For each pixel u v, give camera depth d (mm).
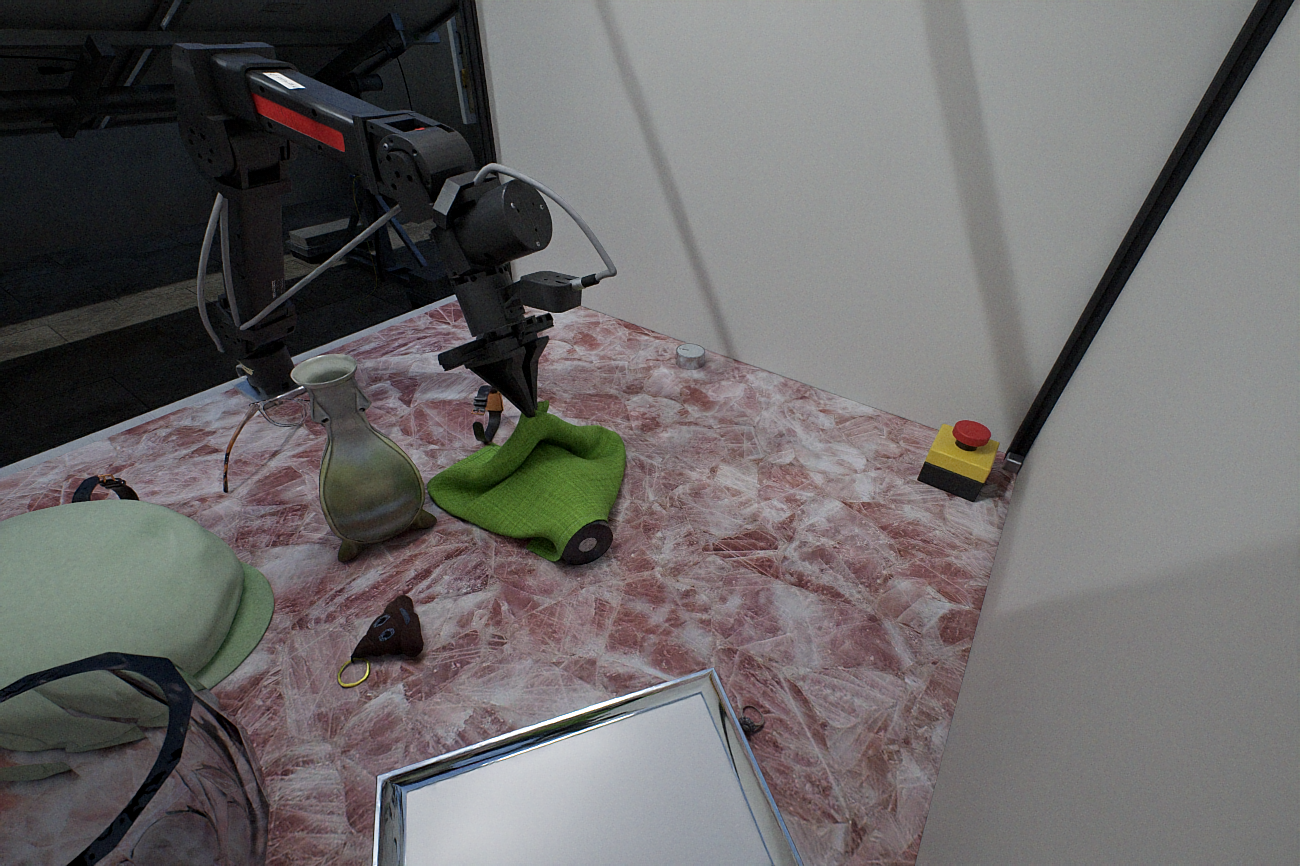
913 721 473
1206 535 205
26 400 2304
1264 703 143
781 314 864
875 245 735
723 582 582
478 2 914
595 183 951
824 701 484
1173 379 314
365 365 912
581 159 944
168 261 3526
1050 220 618
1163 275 447
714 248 877
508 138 1016
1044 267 641
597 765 365
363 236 615
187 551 490
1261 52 472
